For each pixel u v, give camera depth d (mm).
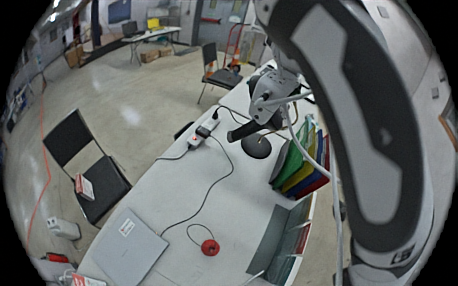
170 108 1859
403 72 1126
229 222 505
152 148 1439
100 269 236
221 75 1763
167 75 2403
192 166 619
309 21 53
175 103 1939
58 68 2514
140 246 356
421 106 876
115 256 294
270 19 75
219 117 790
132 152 1351
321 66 62
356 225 56
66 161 531
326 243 1110
